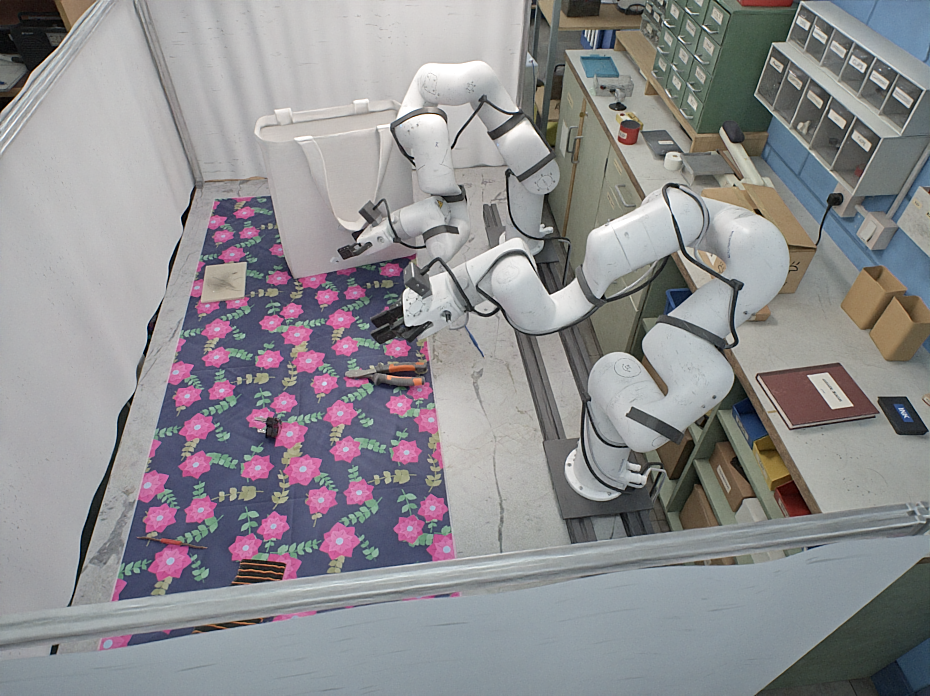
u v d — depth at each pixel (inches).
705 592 21.56
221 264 68.53
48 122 46.48
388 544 46.53
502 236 70.03
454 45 73.08
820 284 68.88
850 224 71.83
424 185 55.58
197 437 52.89
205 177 80.65
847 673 70.84
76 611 18.74
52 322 44.77
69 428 45.68
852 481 51.29
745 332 63.33
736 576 20.71
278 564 44.96
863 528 21.17
